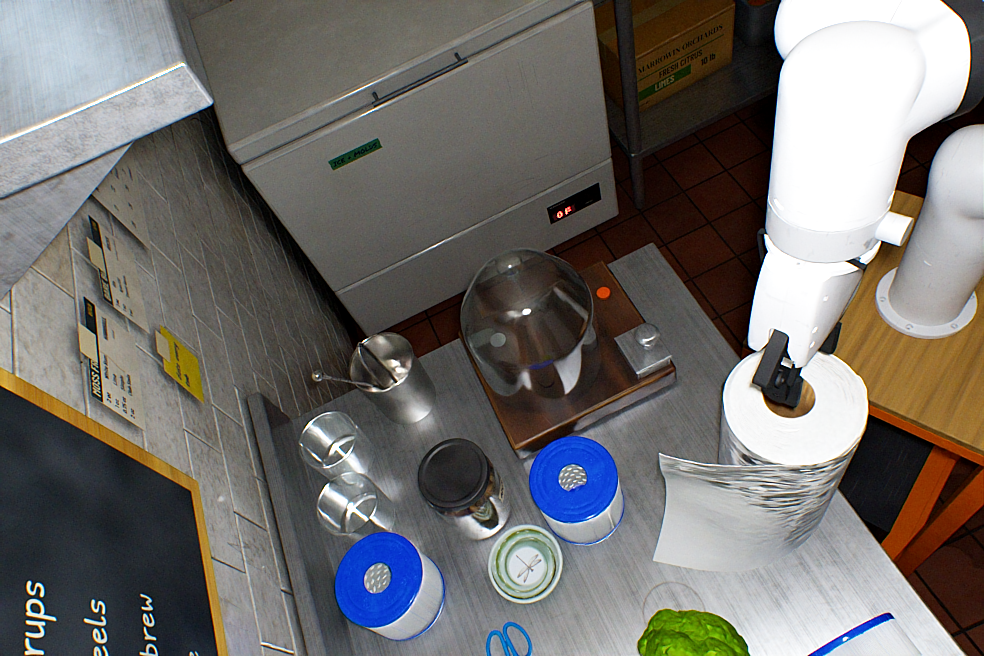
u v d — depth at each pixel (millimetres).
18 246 490
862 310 1080
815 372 692
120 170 992
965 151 817
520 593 909
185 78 397
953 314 1015
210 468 833
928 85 406
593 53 1765
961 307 1008
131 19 420
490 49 1654
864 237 472
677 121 2153
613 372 999
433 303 2234
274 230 1834
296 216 1777
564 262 2294
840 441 656
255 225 1655
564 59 1743
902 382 1013
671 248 2233
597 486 863
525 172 1970
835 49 410
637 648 861
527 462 1008
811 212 460
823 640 825
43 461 536
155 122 408
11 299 631
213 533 767
